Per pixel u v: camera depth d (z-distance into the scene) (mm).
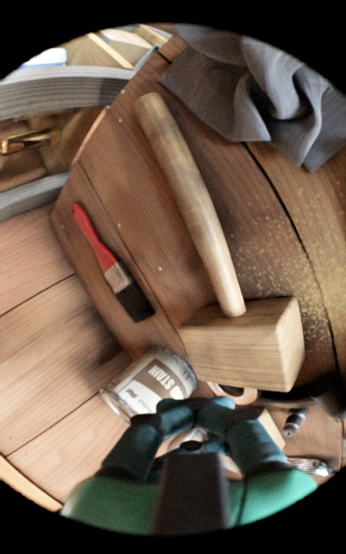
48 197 470
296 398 213
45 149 470
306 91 85
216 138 179
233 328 195
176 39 132
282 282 203
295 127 114
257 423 94
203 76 138
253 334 180
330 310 177
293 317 183
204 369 240
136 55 487
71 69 177
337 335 179
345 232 142
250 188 184
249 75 103
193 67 141
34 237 463
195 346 236
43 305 444
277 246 192
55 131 385
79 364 456
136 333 431
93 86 217
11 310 398
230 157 181
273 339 168
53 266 477
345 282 157
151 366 355
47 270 467
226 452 128
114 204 310
